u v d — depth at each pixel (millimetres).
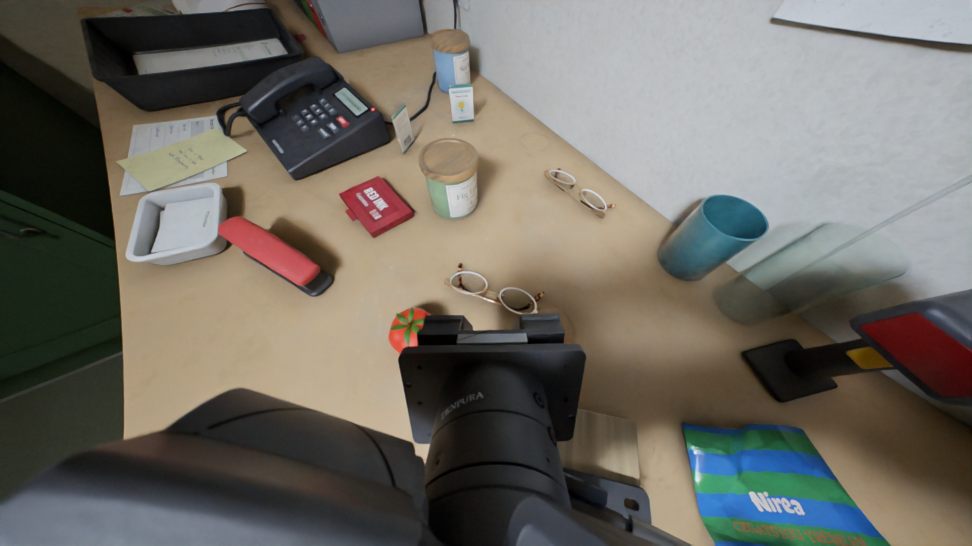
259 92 491
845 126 278
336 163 500
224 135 532
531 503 61
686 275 388
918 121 251
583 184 500
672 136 401
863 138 274
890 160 269
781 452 287
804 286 362
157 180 465
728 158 360
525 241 429
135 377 316
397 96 631
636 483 262
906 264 292
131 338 337
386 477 72
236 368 322
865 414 319
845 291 334
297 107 522
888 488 287
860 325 225
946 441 311
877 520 274
